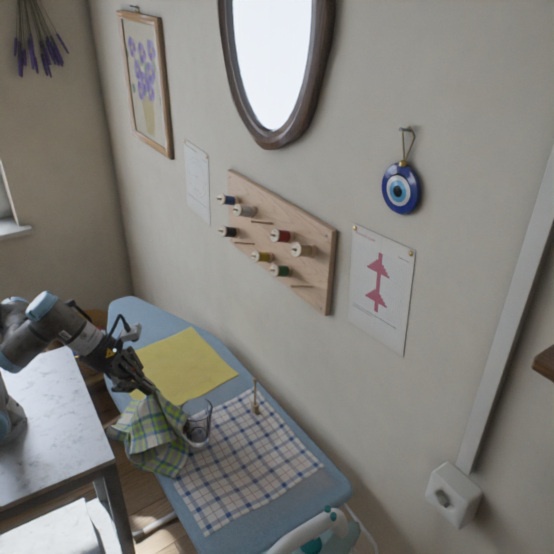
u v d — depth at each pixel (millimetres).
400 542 1080
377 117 790
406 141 755
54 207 1999
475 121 651
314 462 1145
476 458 813
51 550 1501
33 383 1309
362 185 862
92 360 999
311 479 1107
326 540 929
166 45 1339
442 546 963
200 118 1295
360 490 1158
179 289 1816
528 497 755
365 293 936
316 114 910
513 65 590
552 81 559
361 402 1052
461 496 822
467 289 739
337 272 993
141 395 1313
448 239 742
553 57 551
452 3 631
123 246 2249
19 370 970
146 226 1927
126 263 2295
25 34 1693
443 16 647
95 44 1818
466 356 777
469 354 771
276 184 1086
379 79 765
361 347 997
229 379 1371
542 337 660
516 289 653
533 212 604
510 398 730
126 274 2320
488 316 722
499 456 779
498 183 649
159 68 1375
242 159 1176
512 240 656
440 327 805
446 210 730
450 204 721
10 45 1682
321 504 1056
